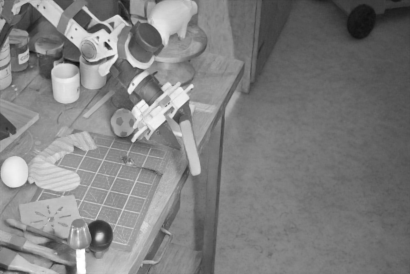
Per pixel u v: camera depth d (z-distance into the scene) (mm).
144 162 1851
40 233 1588
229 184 3256
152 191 1766
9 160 1733
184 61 2207
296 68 4062
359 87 3946
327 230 3058
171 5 2065
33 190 1749
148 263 1785
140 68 1639
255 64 3745
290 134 3575
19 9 1680
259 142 3511
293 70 4044
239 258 2905
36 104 2030
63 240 1574
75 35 1632
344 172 3366
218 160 2375
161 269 2543
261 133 3568
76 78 2019
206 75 2194
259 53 3774
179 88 1670
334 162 3421
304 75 4009
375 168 3402
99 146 1892
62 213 1685
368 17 4300
